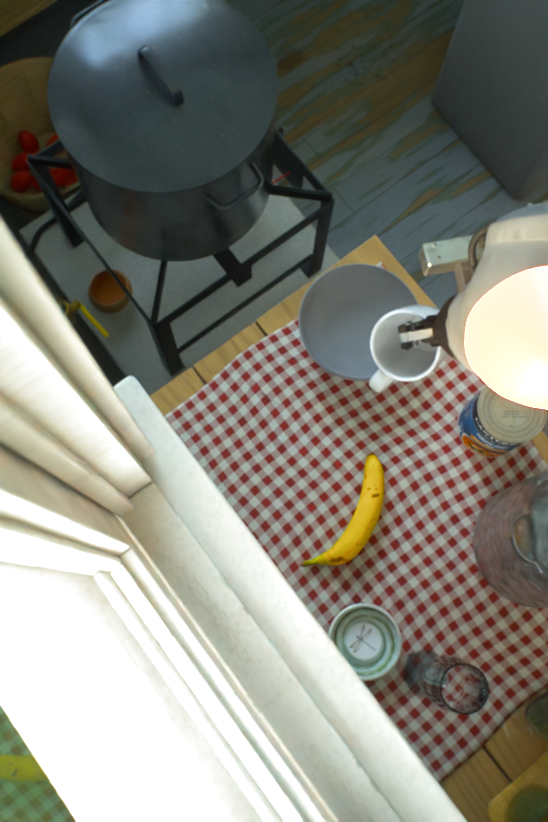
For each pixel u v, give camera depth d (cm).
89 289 168.7
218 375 120.3
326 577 113.9
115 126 116.9
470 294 67.6
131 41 119.7
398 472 117.1
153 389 169.6
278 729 74.7
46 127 209.8
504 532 99.5
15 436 42.1
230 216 130.1
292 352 121.0
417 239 205.5
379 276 119.7
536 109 178.1
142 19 120.9
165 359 158.3
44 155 148.4
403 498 116.3
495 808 106.1
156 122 116.7
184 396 119.9
